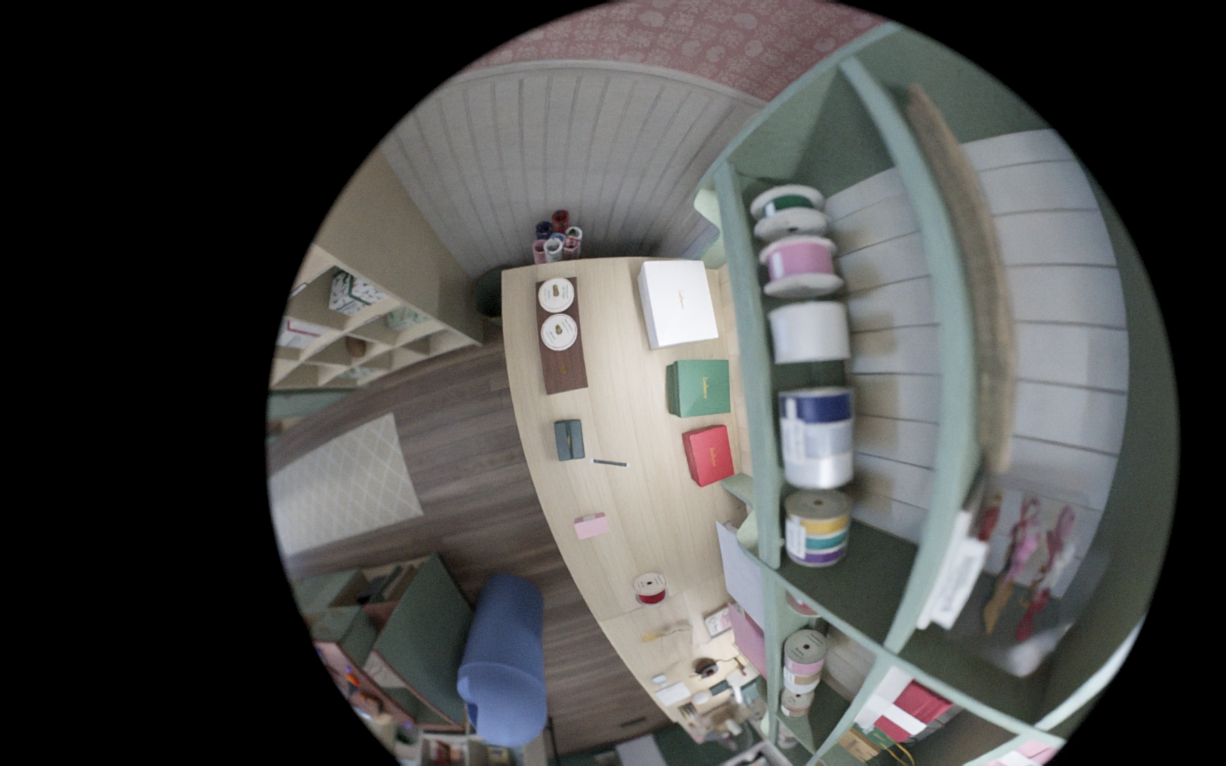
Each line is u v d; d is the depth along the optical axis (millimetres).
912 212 247
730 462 789
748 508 930
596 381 628
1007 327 108
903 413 386
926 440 358
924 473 370
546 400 569
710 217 428
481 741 625
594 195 616
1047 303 137
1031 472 206
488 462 1146
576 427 584
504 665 645
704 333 660
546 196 527
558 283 494
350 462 555
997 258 93
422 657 419
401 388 771
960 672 151
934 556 178
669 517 796
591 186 562
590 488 661
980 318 136
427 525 930
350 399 526
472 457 1089
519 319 494
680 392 644
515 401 528
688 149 487
